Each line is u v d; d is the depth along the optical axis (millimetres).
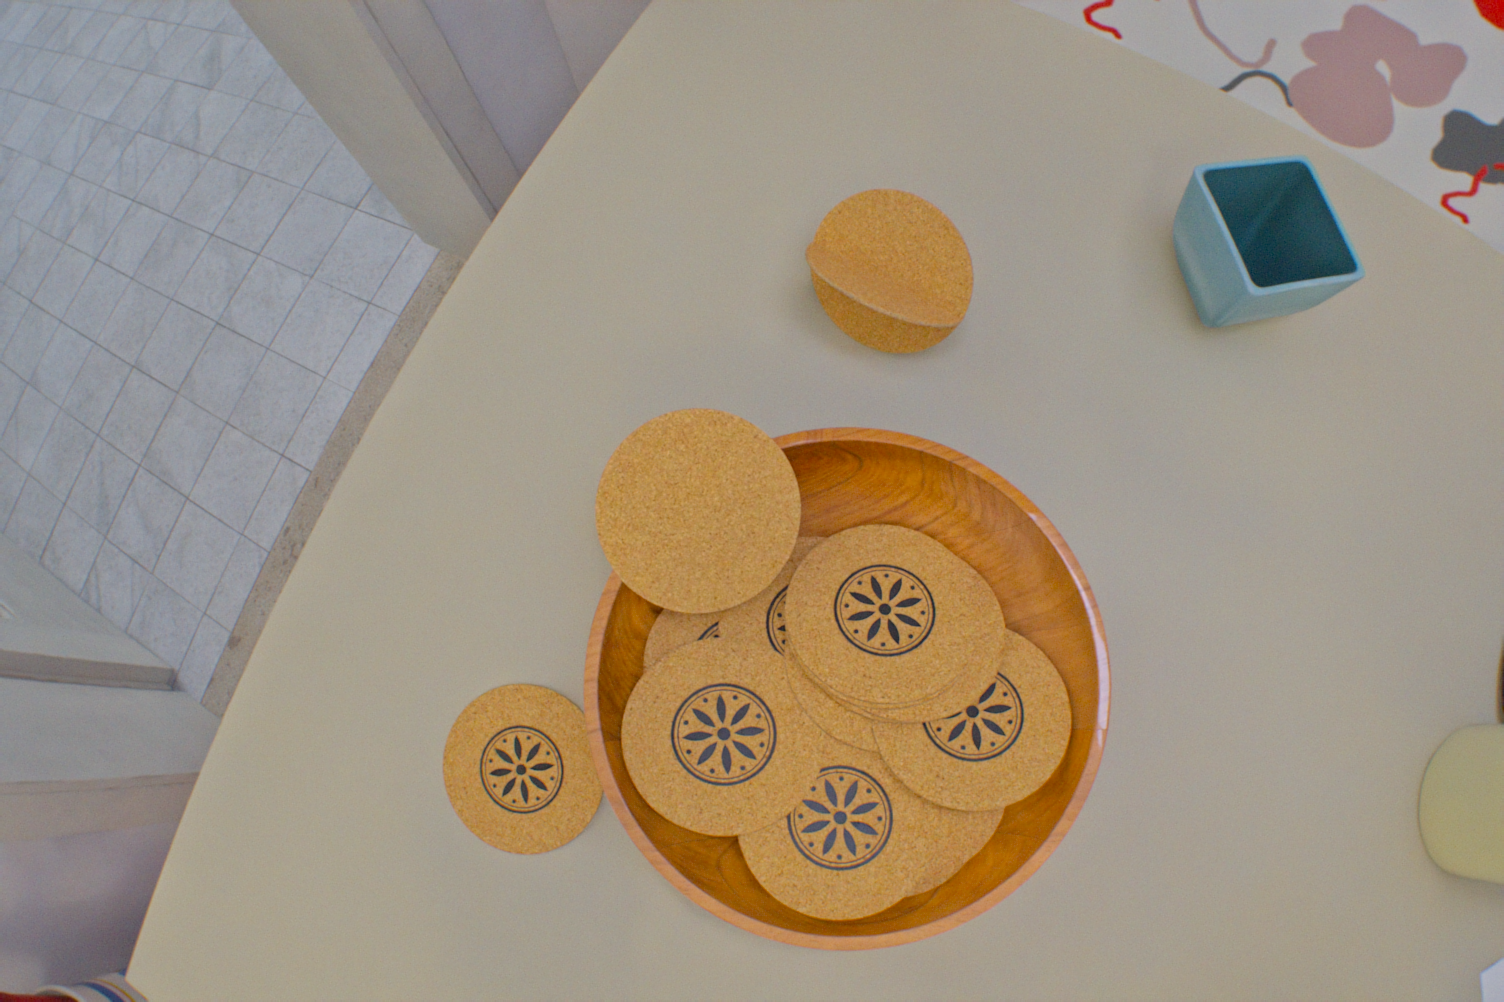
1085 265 513
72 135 1509
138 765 884
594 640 402
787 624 421
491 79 987
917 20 562
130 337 1365
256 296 1357
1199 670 458
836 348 510
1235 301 428
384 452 514
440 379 522
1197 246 453
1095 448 488
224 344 1342
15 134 1541
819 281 498
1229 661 457
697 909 448
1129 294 507
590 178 546
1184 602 466
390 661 486
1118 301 507
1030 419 494
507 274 534
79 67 1566
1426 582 457
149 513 1285
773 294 520
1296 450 480
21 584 1114
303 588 499
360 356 1315
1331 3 416
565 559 493
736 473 411
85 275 1410
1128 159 528
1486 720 436
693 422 406
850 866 387
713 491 410
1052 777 402
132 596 1255
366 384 1303
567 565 492
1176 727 452
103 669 1054
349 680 485
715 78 559
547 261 535
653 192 541
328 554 502
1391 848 425
